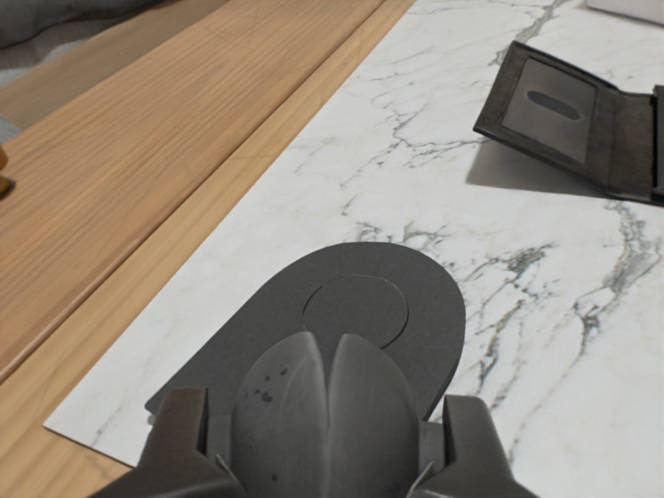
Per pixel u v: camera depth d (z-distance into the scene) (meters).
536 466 0.123
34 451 0.146
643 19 0.308
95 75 1.783
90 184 0.253
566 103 0.224
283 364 0.076
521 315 0.157
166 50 0.388
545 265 0.171
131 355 0.165
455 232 0.189
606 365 0.140
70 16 1.628
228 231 0.207
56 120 0.317
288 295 0.168
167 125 0.291
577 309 0.156
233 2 0.461
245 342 0.155
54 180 0.261
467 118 0.250
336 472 0.065
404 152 0.234
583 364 0.141
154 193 0.239
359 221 0.201
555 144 0.202
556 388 0.137
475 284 0.169
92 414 0.150
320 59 0.335
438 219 0.196
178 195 0.235
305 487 0.065
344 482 0.065
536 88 0.227
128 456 0.139
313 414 0.068
